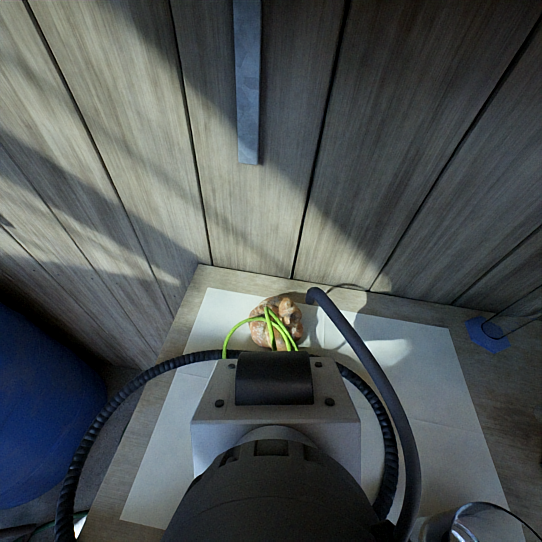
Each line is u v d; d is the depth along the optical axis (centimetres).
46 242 53.8
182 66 26.1
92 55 26.8
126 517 27.4
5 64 29.0
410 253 39.2
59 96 30.5
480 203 31.4
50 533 87.2
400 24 21.3
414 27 21.3
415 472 7.4
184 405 34.2
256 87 25.6
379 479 30.2
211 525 8.5
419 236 36.6
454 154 28.0
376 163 30.0
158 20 23.8
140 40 25.1
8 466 68.1
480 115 25.0
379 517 26.9
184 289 58.3
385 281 44.9
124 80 28.0
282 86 25.9
